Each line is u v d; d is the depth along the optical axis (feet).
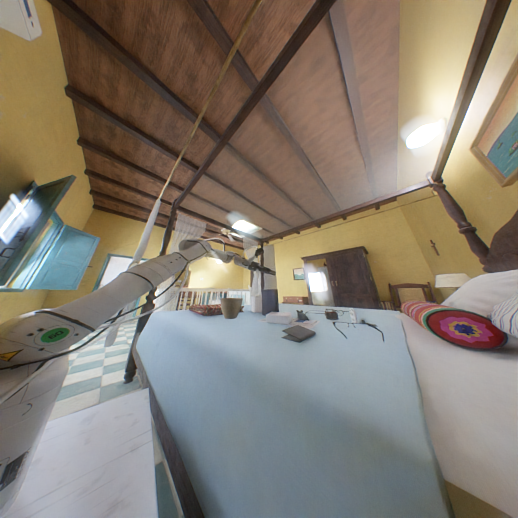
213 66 4.221
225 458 0.799
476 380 0.844
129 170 7.830
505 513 0.353
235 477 0.725
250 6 3.335
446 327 1.387
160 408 1.470
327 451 0.566
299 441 0.637
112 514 0.579
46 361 0.706
